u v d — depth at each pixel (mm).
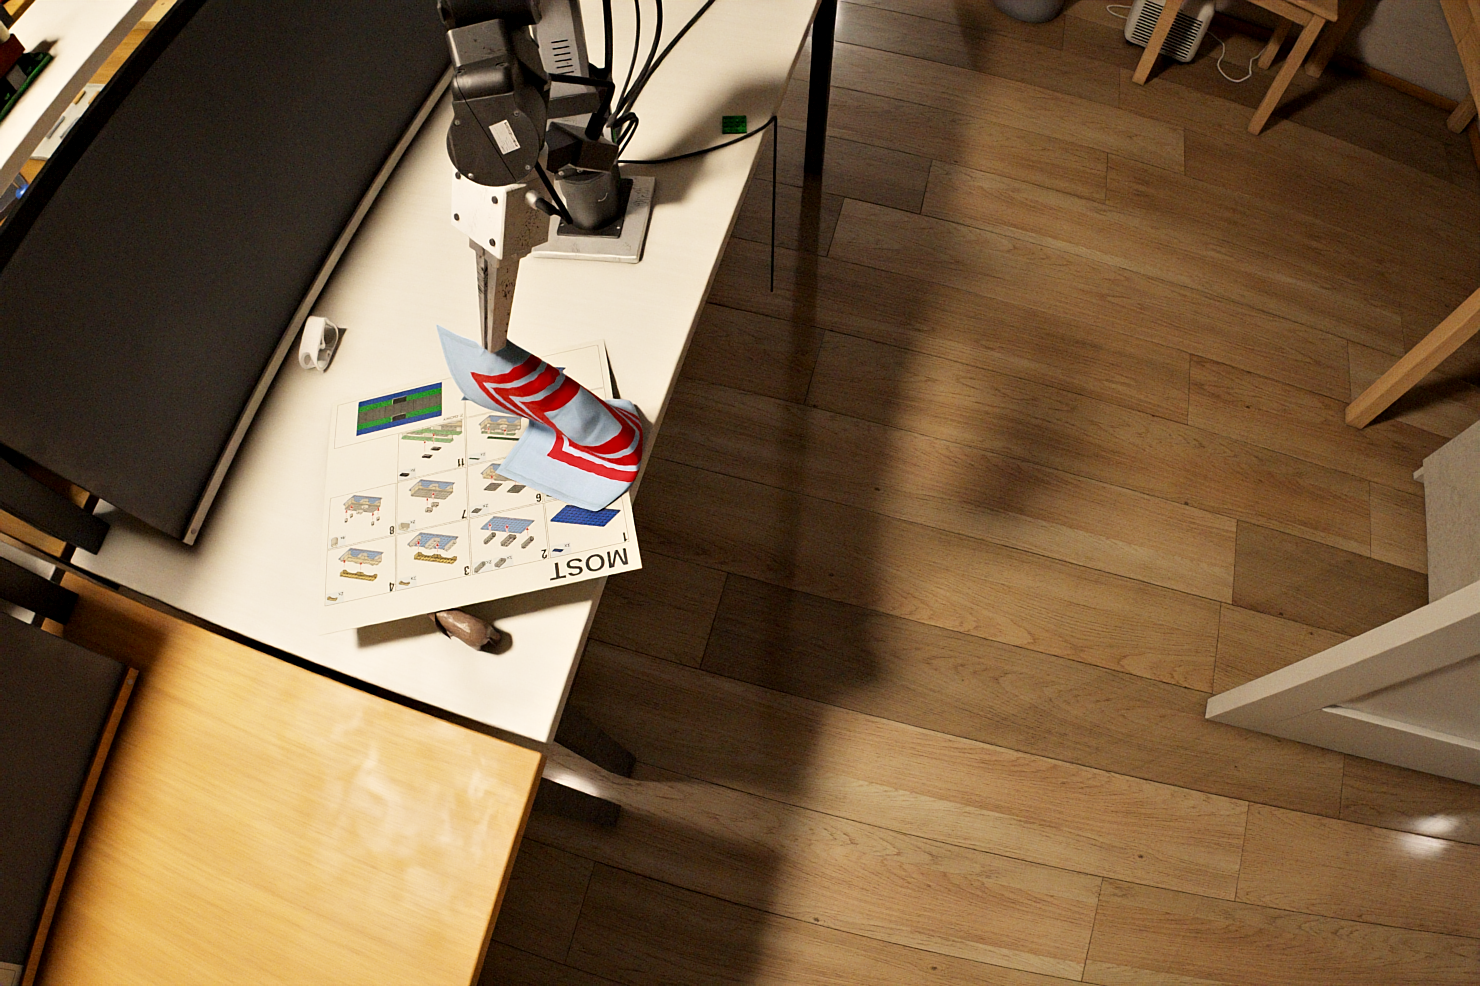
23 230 736
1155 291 1892
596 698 1552
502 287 650
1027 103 2120
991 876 1429
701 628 1601
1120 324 1855
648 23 1180
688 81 1128
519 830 777
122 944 711
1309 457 1733
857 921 1404
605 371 940
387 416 923
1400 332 1866
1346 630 1584
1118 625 1597
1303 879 1403
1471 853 1399
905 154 2039
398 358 962
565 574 806
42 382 720
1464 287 1931
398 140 1077
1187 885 1410
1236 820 1451
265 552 873
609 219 1003
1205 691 1545
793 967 1376
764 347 1825
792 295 1875
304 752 793
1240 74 2207
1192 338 1844
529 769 792
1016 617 1606
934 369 1806
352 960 719
